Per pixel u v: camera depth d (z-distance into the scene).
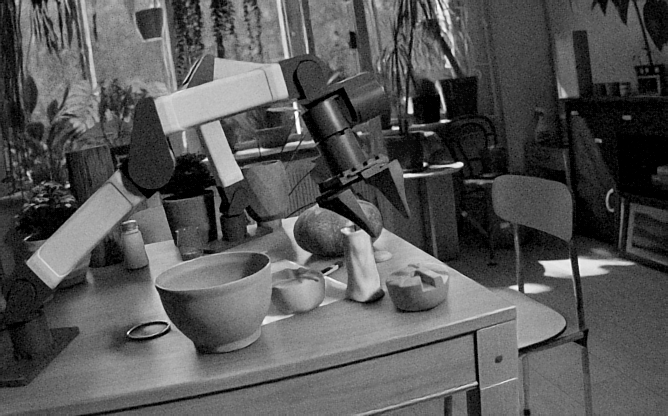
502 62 3.834
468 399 0.805
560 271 2.892
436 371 0.743
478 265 3.220
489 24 3.736
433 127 3.563
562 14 3.670
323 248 1.091
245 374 0.677
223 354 0.734
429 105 3.570
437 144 3.326
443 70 3.808
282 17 3.536
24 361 0.750
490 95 3.852
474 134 3.824
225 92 0.769
